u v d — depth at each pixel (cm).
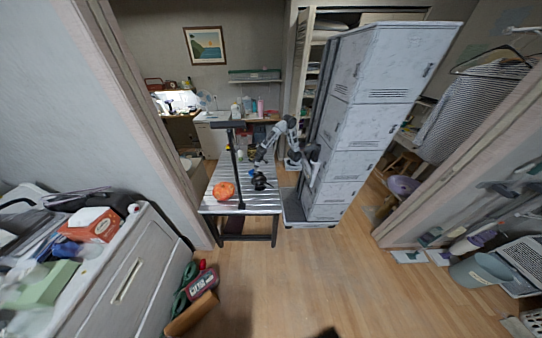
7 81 49.7
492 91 83.6
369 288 118.9
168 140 78.6
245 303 114.4
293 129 117.7
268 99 260.3
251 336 99.8
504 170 77.0
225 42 209.2
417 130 194.3
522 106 60.1
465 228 121.7
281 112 232.2
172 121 287.7
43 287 47.3
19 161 74.4
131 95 55.9
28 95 52.9
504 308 102.5
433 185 96.8
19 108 56.1
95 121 59.9
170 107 236.3
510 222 116.4
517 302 104.4
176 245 114.9
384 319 103.6
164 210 103.0
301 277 127.4
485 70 85.8
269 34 203.3
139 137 63.4
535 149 67.7
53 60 46.0
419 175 169.7
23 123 60.3
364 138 87.4
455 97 100.5
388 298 113.0
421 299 111.1
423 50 59.6
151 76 237.0
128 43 209.1
